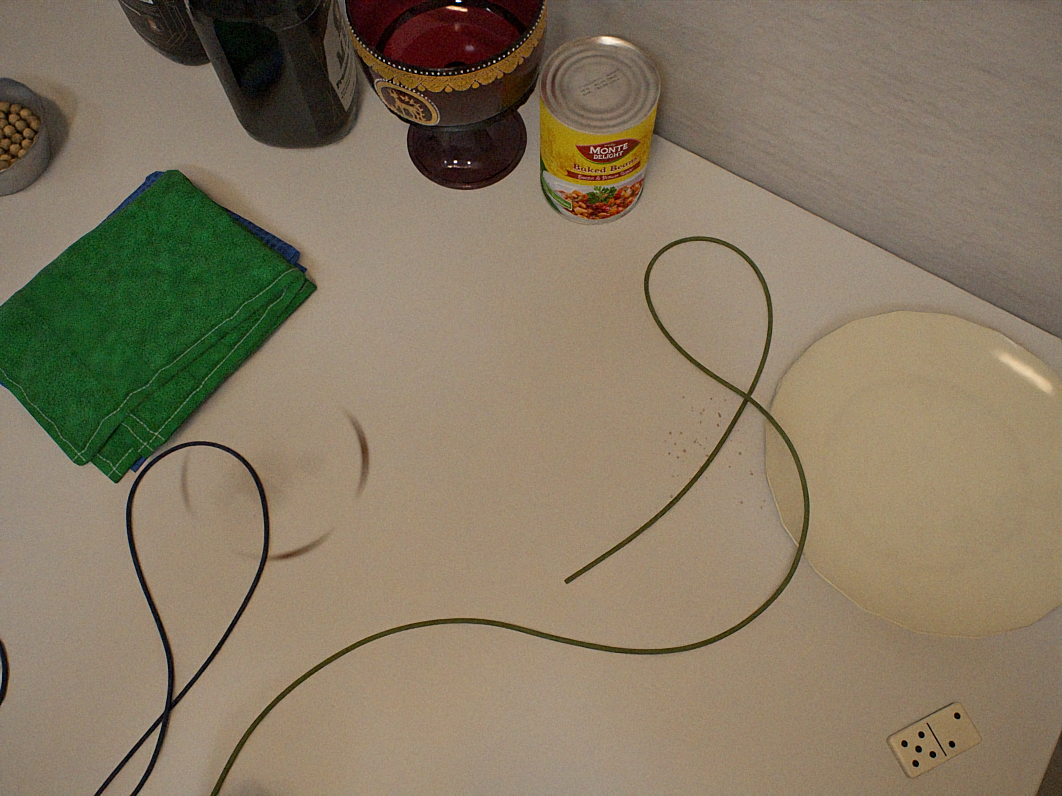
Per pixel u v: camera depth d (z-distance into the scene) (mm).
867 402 588
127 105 692
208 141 678
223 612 548
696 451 582
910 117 535
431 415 594
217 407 598
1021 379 583
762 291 625
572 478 577
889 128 551
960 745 507
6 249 645
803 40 534
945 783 507
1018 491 565
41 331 592
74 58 710
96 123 686
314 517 569
